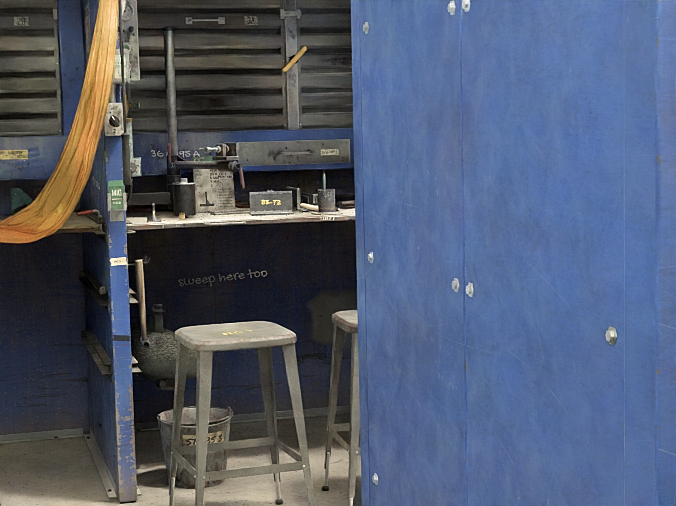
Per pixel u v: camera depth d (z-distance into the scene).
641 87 1.442
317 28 5.022
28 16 4.688
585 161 1.602
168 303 5.380
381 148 2.375
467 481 2.049
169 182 4.727
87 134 4.820
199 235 5.389
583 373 1.637
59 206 4.690
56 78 4.734
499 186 1.862
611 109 1.532
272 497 4.405
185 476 4.522
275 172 5.452
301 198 4.966
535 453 1.789
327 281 5.557
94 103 4.516
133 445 4.361
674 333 1.441
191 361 4.750
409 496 2.322
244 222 4.462
